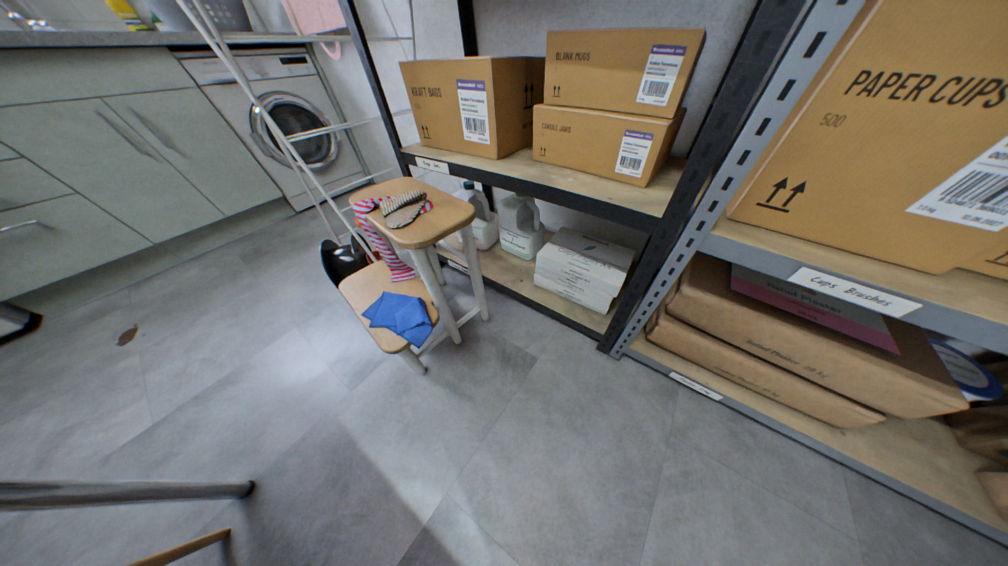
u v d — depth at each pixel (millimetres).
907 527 469
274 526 490
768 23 217
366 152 1631
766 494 525
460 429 645
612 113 456
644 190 492
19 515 480
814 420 550
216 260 1190
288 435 622
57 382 710
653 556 463
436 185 1425
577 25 595
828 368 447
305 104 1295
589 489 548
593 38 402
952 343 554
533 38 668
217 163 1119
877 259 331
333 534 486
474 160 626
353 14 504
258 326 884
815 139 291
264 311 938
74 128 780
